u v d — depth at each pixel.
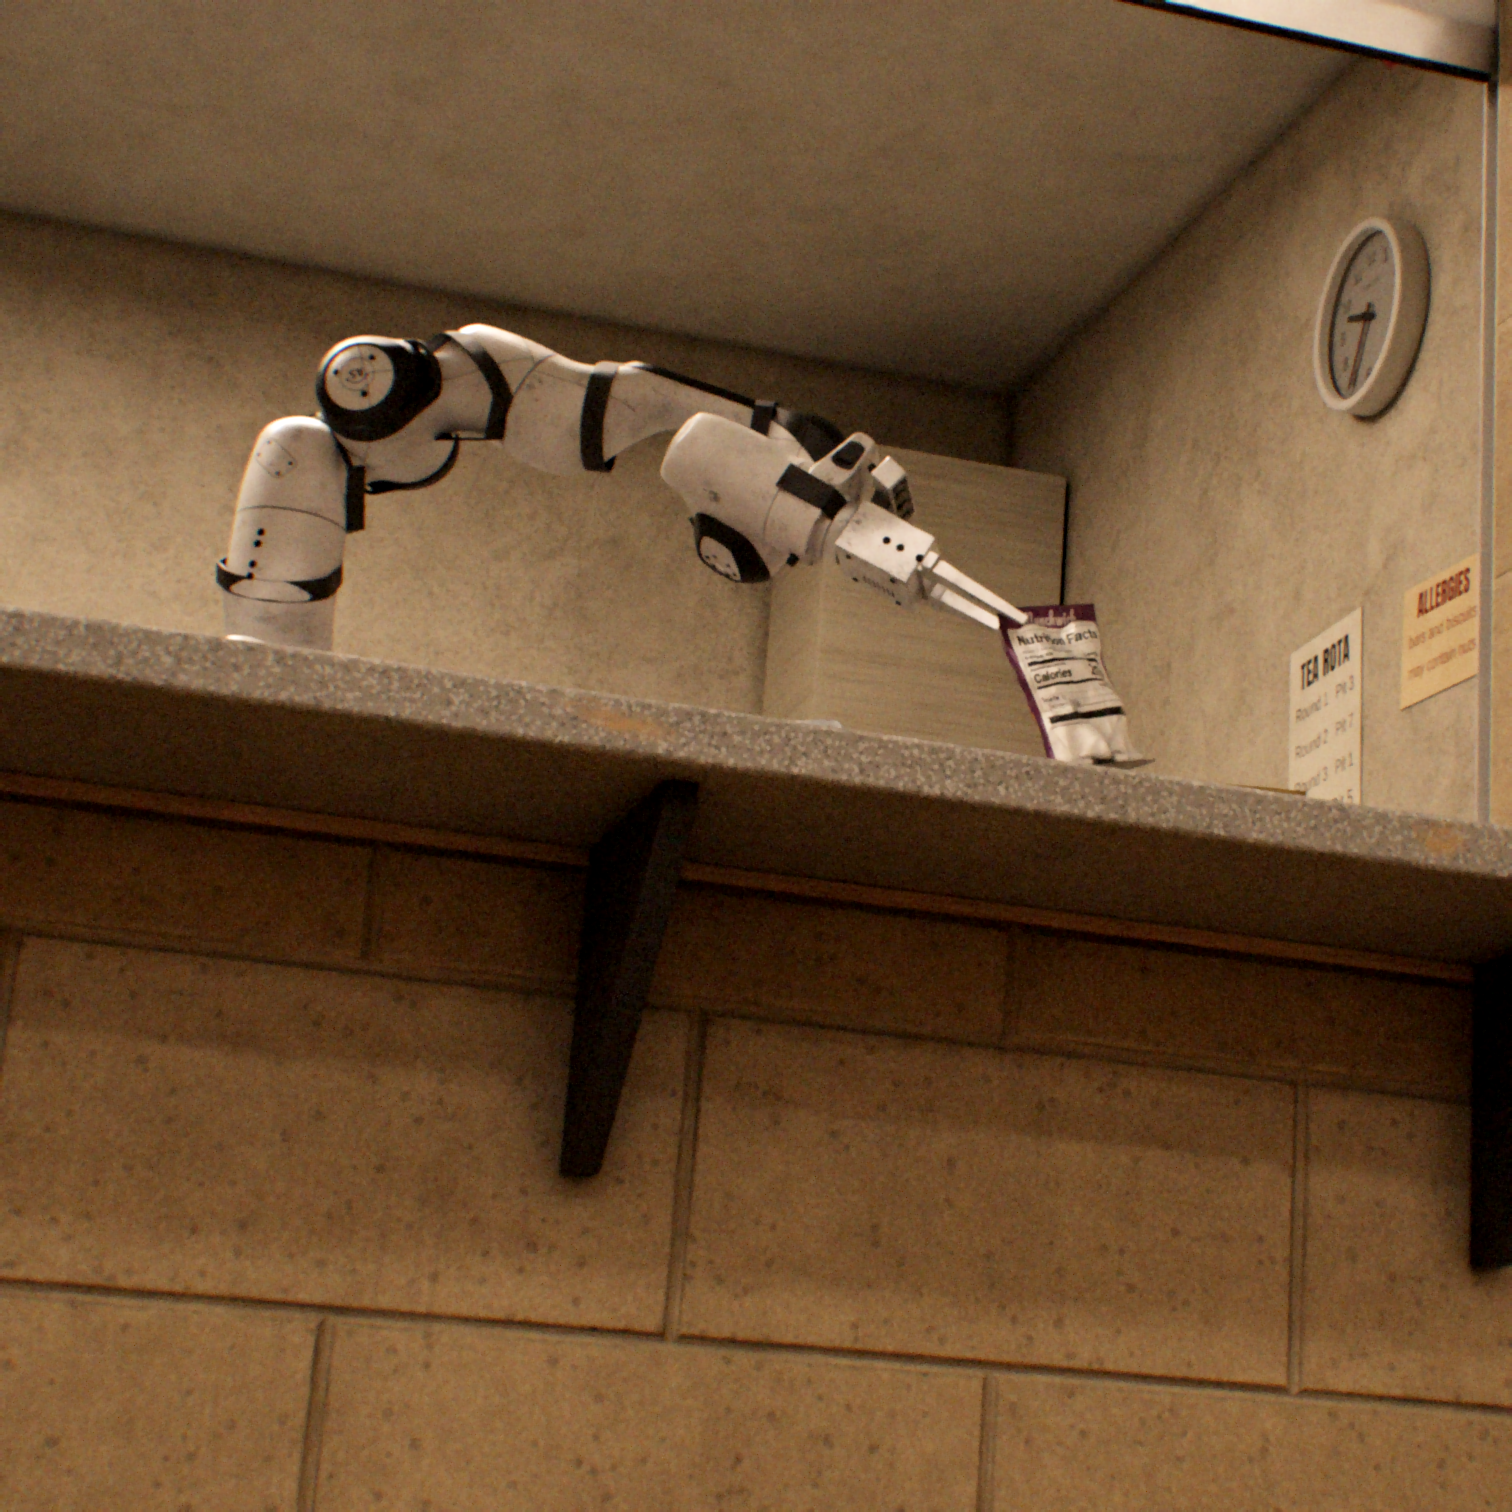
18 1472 1.870
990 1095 2.129
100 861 1.974
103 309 4.881
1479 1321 2.206
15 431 4.788
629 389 3.009
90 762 1.931
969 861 2.047
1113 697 2.833
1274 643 4.097
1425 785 3.606
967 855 2.031
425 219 4.799
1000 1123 2.126
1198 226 4.605
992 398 5.351
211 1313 1.929
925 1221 2.091
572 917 2.065
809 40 4.161
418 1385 1.957
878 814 1.936
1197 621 4.375
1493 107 2.686
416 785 1.937
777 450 2.885
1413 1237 2.205
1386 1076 2.230
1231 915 2.159
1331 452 4.009
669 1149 2.047
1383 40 2.644
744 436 2.882
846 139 4.441
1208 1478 2.112
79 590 4.759
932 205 4.637
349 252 4.940
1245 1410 2.133
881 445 4.904
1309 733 3.940
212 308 4.939
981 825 1.947
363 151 4.579
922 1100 2.112
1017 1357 2.089
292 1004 1.991
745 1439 2.016
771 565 2.955
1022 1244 2.110
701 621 5.075
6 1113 1.918
